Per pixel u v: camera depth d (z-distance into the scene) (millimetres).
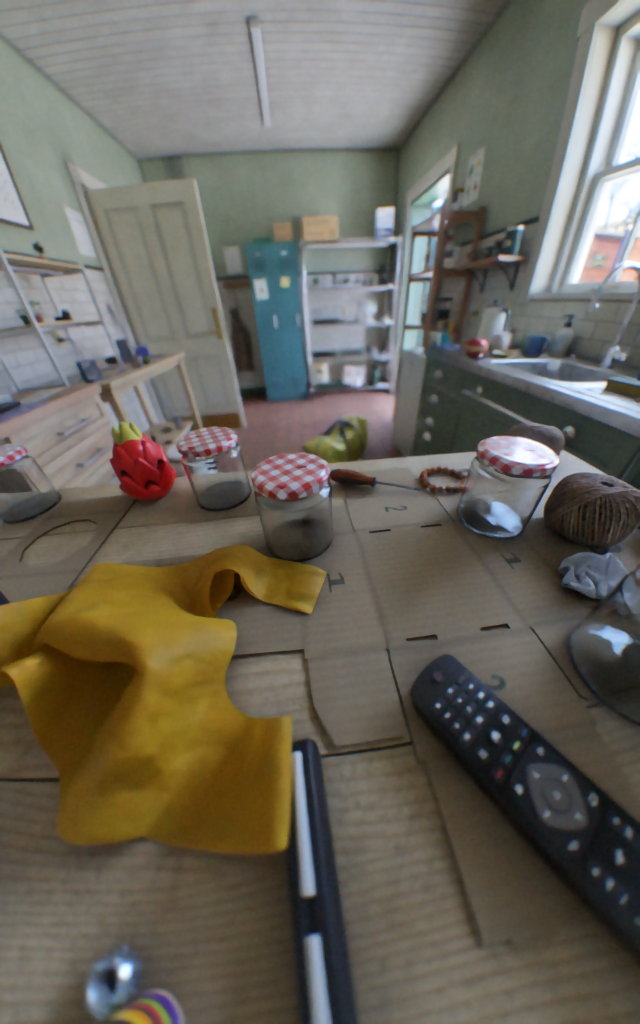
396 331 3537
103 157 2074
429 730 180
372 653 225
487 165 1620
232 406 2986
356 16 1304
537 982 96
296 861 121
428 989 99
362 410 3513
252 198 2943
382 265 3365
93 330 1959
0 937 106
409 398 2072
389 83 1845
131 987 96
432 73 1738
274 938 114
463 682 183
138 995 97
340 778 164
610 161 1089
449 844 138
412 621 246
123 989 93
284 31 1385
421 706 175
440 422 1585
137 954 108
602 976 94
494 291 1748
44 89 1443
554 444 412
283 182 2887
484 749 153
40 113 1436
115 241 2064
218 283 3395
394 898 123
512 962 102
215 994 99
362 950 110
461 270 1911
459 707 171
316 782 150
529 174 1341
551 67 1078
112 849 138
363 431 2322
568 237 1292
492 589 268
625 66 900
